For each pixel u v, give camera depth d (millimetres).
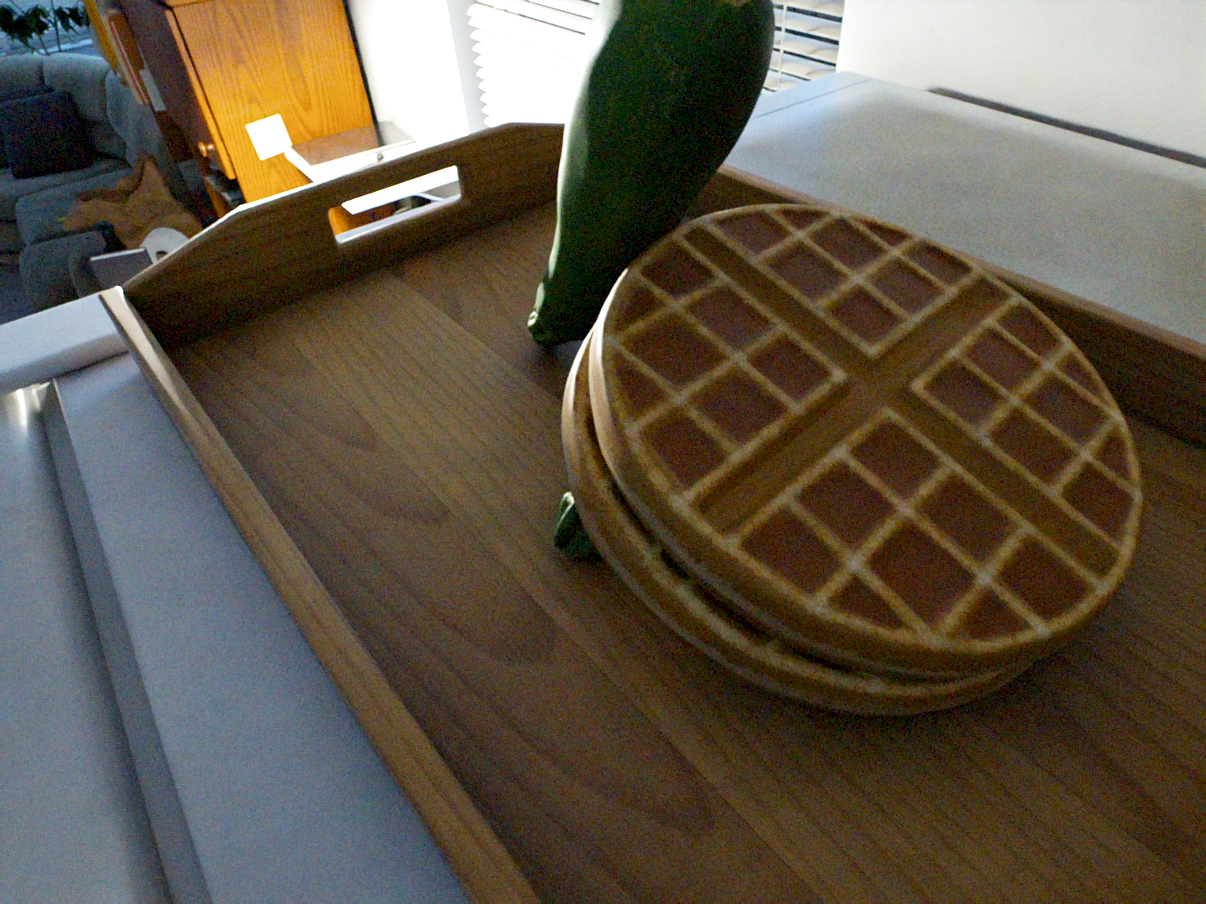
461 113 1424
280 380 349
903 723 212
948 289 263
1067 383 246
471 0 1311
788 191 390
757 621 189
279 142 1670
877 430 219
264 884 196
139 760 240
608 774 205
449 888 194
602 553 215
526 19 1204
